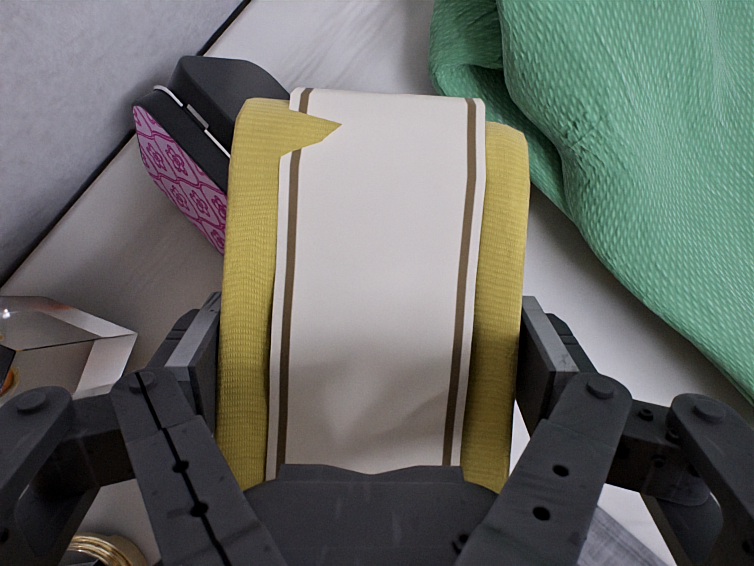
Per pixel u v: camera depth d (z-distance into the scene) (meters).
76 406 0.098
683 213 0.203
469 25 0.201
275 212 0.118
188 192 0.202
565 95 0.181
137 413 0.089
